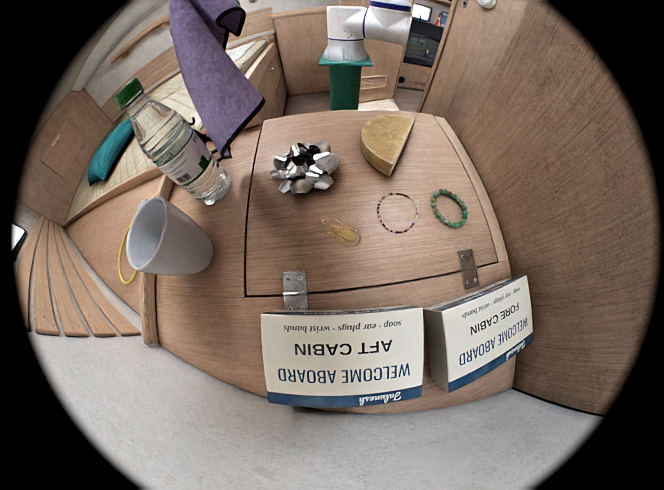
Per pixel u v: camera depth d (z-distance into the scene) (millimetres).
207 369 169
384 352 141
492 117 182
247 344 184
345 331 147
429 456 68
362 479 51
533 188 149
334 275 210
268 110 906
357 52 497
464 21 266
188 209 240
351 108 827
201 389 131
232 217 233
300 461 69
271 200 240
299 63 1118
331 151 265
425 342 183
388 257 215
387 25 329
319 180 230
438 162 260
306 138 275
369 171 252
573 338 69
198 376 154
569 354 66
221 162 266
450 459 55
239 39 812
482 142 226
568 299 94
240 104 125
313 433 113
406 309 153
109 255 261
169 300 196
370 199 238
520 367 146
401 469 58
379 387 130
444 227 226
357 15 314
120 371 66
